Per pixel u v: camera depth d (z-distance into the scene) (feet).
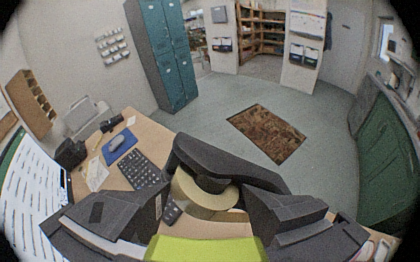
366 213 1.156
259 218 0.224
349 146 3.369
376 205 0.923
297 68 5.855
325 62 6.411
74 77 3.097
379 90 1.627
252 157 4.129
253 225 0.246
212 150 0.435
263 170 0.470
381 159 1.334
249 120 5.380
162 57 4.564
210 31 7.667
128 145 1.893
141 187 1.308
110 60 3.970
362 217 1.232
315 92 6.366
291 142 4.219
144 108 6.416
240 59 10.152
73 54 2.670
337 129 4.118
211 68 10.057
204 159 0.362
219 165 0.368
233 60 8.288
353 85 5.481
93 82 3.849
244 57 10.652
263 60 11.353
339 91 6.236
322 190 2.733
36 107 1.118
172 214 1.063
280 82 7.146
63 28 1.778
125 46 4.235
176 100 6.117
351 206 1.936
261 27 10.889
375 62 2.465
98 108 3.703
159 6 3.286
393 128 0.970
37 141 1.229
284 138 4.414
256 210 0.248
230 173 0.360
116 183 1.426
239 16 7.385
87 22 2.441
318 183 2.930
